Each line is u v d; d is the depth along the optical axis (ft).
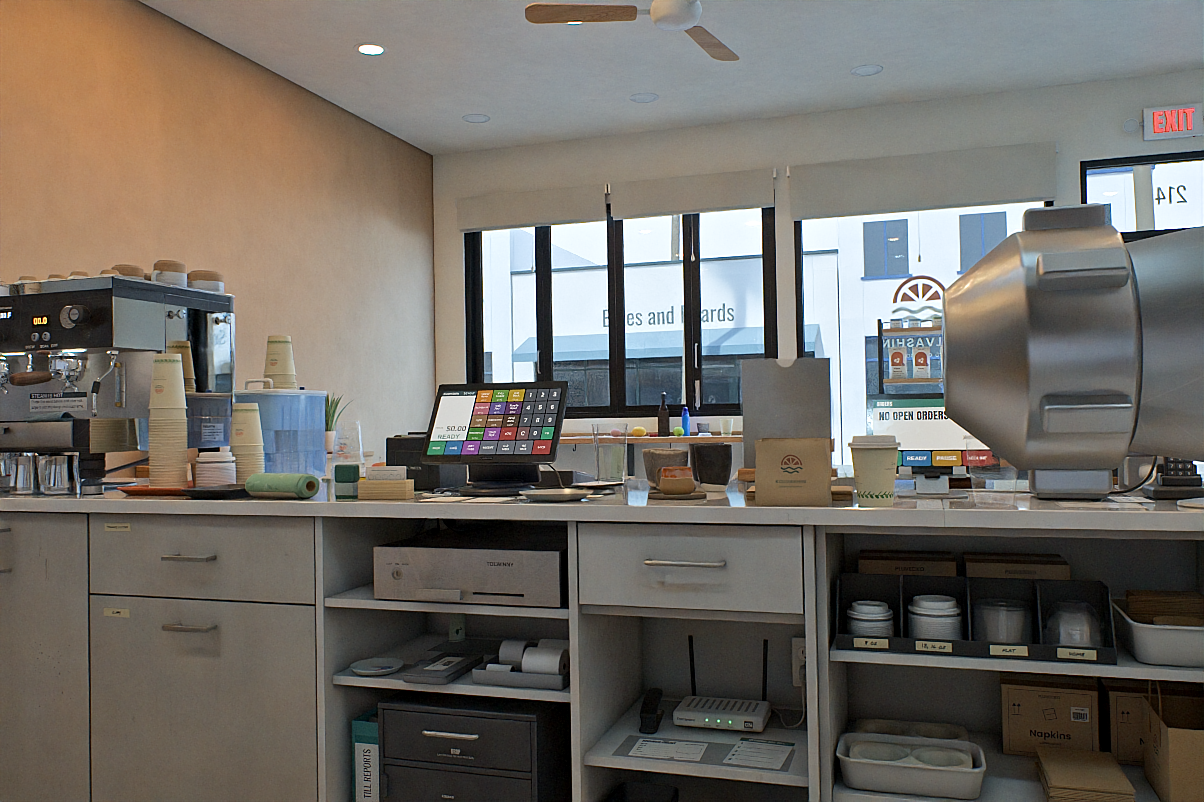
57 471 7.820
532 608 6.280
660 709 7.074
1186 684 6.286
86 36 13.988
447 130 21.953
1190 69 18.832
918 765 5.664
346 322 20.204
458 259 23.751
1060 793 5.440
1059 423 0.575
